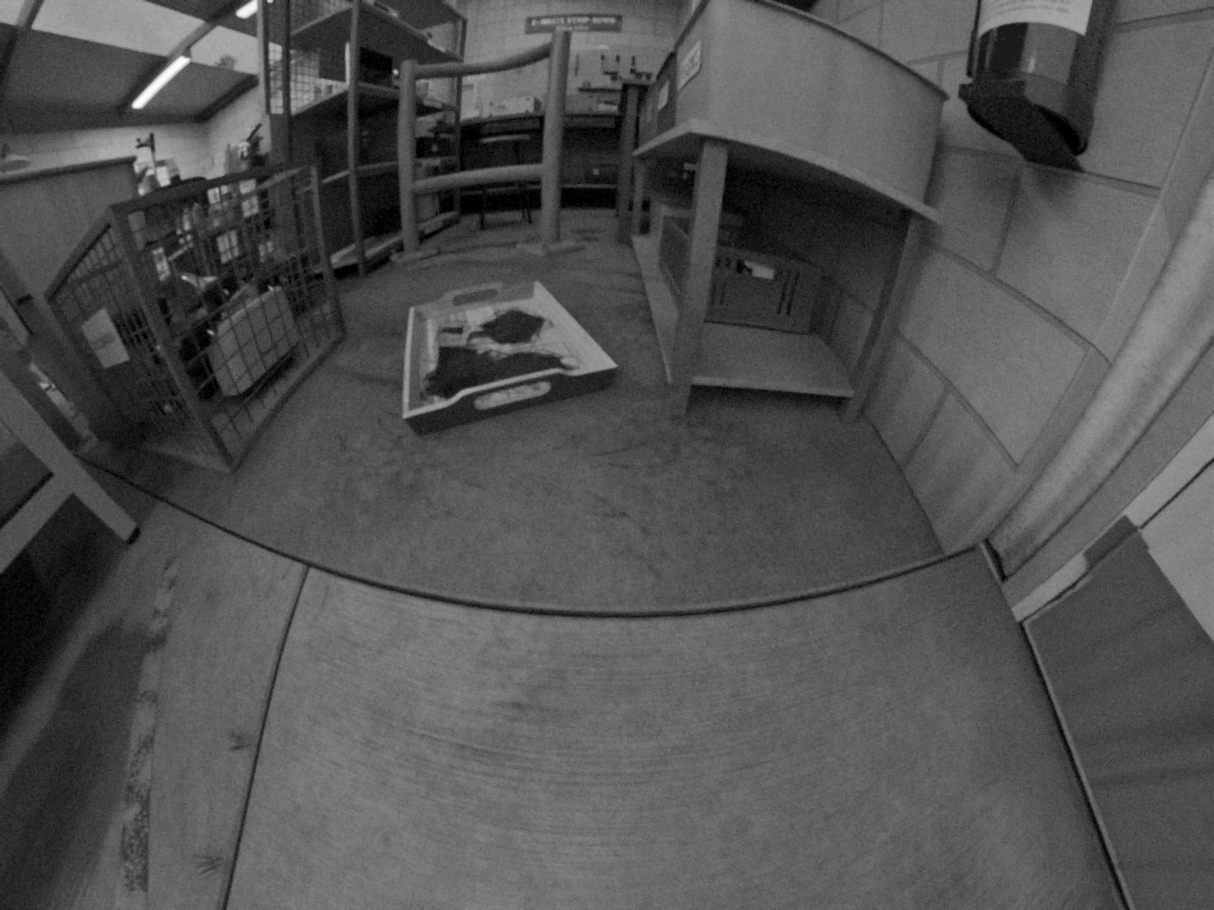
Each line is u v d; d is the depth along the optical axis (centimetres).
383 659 27.5
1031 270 20.3
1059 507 23.2
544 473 50.8
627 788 20.8
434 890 8.5
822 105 27.3
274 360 59.0
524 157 271.1
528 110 196.2
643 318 91.5
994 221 24.2
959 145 24.6
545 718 26.3
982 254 28.8
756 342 69.8
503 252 142.8
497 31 167.1
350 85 64.0
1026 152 12.7
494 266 125.5
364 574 35.0
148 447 36.2
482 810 17.1
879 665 28.5
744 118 30.8
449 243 166.5
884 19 22.3
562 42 78.1
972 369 35.5
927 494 45.9
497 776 20.5
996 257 26.1
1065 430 21.7
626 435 57.8
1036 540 26.7
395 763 18.6
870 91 23.6
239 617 23.4
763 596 37.8
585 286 108.1
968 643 26.9
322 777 13.9
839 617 34.6
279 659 22.6
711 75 27.4
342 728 19.4
